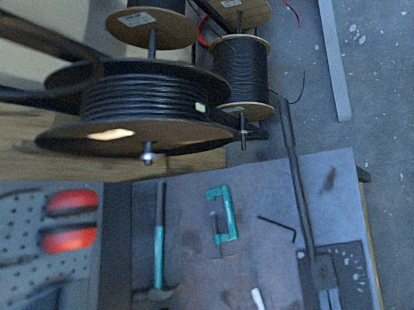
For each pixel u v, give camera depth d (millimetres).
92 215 742
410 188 1694
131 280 816
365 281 800
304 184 878
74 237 601
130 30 875
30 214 618
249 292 805
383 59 1881
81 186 725
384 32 1925
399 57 1882
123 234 821
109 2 1233
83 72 670
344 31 1933
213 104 1037
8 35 546
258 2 1556
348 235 842
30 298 600
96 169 950
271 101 1831
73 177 876
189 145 928
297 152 1753
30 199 622
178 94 779
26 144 781
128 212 853
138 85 717
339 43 1913
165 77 761
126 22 836
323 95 1833
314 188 875
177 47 1023
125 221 837
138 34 903
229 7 1539
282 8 1986
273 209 862
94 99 692
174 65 735
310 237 785
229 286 809
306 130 1784
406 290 1562
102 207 774
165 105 744
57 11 1011
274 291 806
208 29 1825
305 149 1757
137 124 665
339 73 1808
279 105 868
